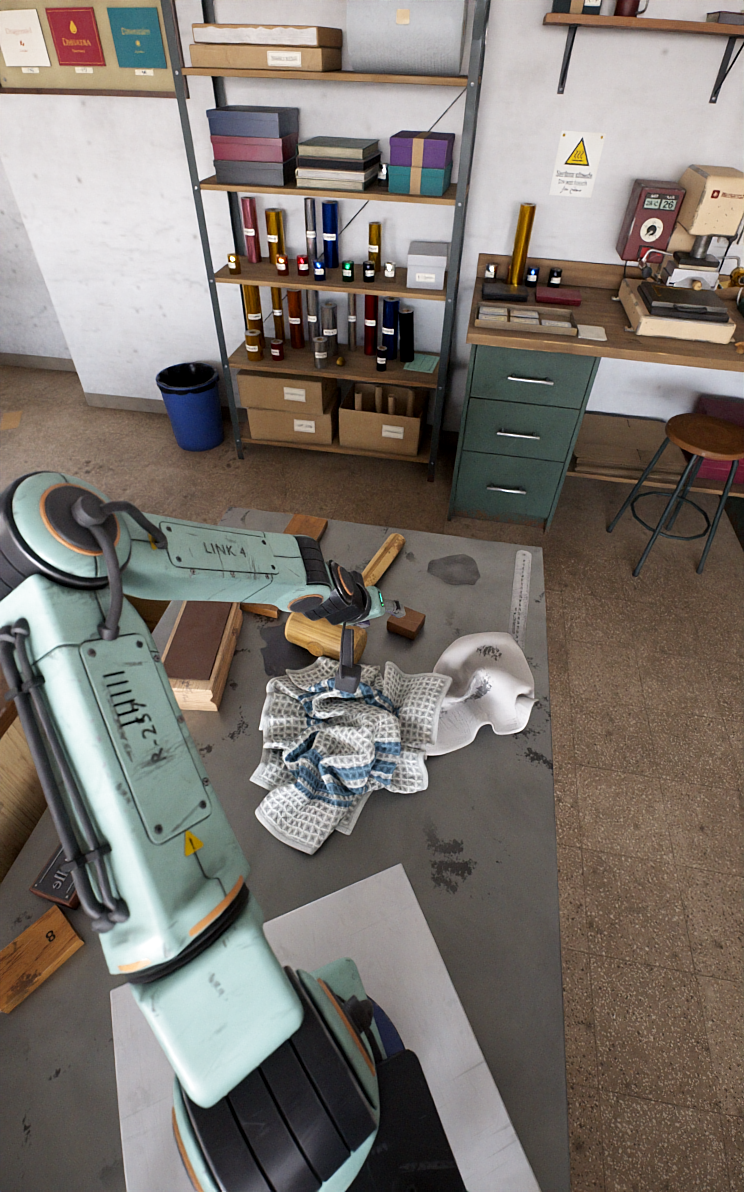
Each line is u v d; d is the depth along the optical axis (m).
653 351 1.820
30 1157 0.444
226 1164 0.214
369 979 0.526
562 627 2.067
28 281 3.153
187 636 0.776
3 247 3.041
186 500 2.566
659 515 2.579
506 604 0.908
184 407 2.671
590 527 2.500
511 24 1.823
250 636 0.847
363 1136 0.239
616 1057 1.183
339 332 2.655
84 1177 0.437
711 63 1.799
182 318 2.740
